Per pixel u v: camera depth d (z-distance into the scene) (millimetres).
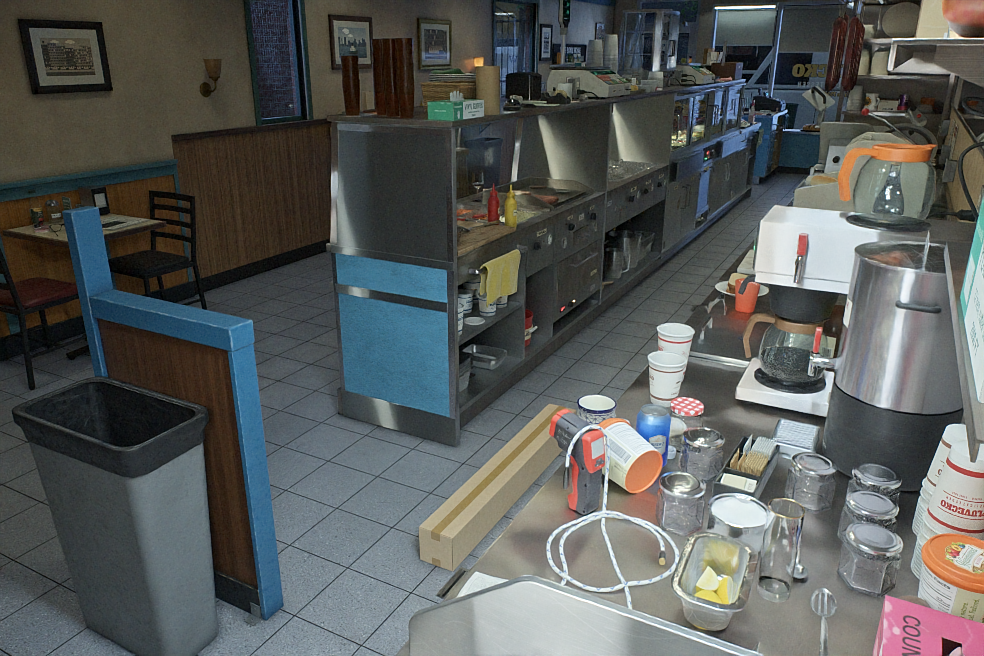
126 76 4748
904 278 1286
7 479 3131
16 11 4111
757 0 10940
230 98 5503
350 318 3462
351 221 3288
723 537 1170
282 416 3677
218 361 2091
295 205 6291
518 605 827
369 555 2660
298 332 4784
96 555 2121
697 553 1167
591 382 4061
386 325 3369
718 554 1170
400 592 2477
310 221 6487
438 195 3029
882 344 1339
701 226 7125
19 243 4321
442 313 3197
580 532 1287
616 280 5262
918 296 1281
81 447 1917
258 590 2321
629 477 1374
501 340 3935
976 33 563
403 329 3328
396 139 3044
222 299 5423
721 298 2500
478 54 8501
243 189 5758
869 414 1387
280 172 6074
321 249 6675
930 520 1145
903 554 1231
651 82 5147
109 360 2348
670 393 1727
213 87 5353
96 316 2287
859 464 1342
